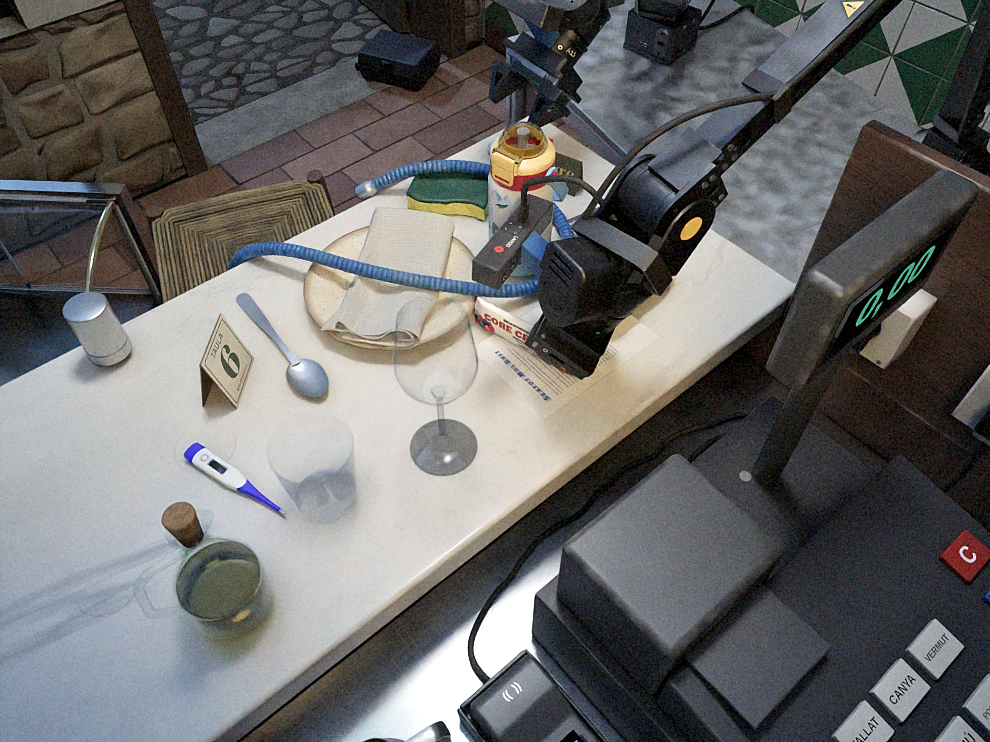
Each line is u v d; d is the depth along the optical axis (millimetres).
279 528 773
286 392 875
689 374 894
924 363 857
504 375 888
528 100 1543
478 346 914
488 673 814
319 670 712
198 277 1398
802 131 1285
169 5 3411
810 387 700
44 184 1922
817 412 1014
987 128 1891
